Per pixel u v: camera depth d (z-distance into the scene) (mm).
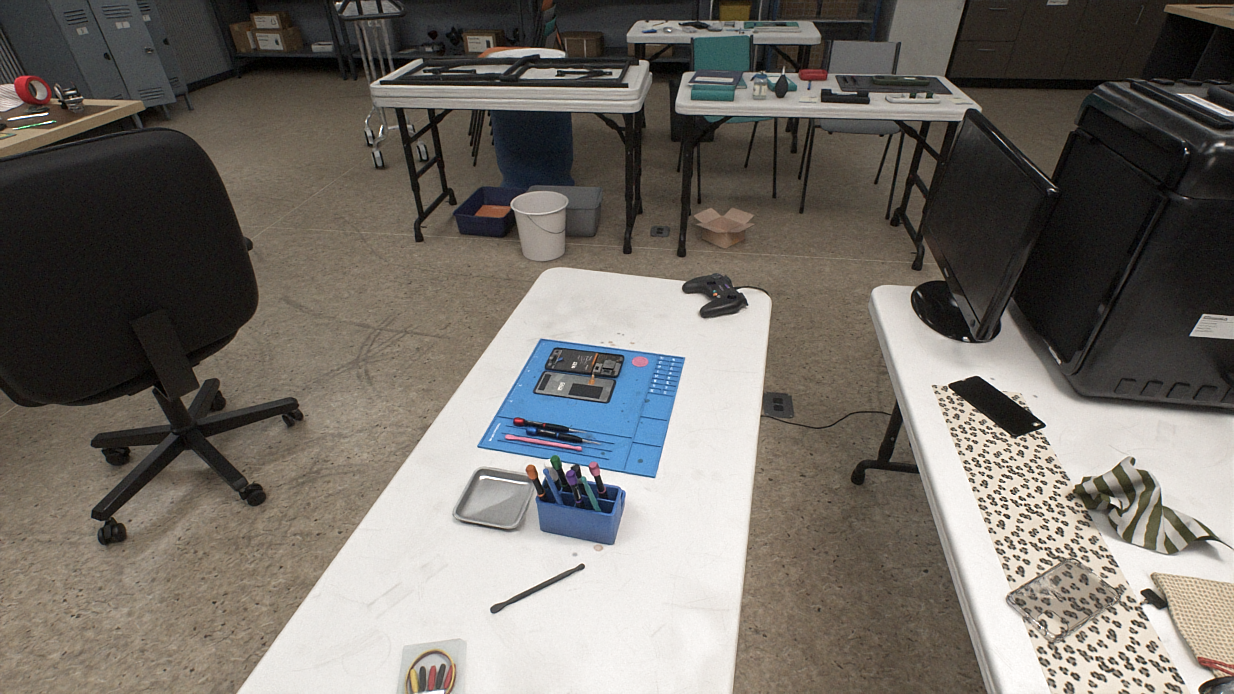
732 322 1450
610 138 4602
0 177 1110
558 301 1541
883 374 2264
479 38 6052
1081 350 1155
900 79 2758
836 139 4485
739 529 972
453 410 1214
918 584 1569
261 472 1925
